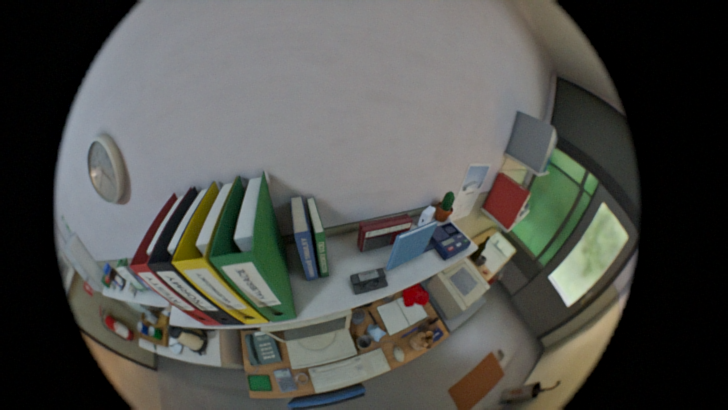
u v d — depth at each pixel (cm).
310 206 47.0
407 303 98.4
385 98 40.7
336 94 36.6
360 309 89.8
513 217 78.1
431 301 102.4
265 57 25.1
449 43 31.2
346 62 31.7
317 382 56.3
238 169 39.3
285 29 21.9
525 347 76.9
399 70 36.0
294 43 25.1
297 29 22.8
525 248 129.5
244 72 25.5
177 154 28.7
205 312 26.6
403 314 92.3
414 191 67.3
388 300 98.6
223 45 18.7
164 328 44.2
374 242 57.8
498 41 28.6
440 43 31.2
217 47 18.3
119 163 16.1
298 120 37.8
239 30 17.8
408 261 57.1
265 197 38.6
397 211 71.2
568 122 47.0
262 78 28.2
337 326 62.8
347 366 65.3
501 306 138.8
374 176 56.2
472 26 25.4
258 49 23.2
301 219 40.6
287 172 45.3
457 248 56.3
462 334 124.4
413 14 23.9
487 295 157.6
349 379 58.8
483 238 139.4
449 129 53.6
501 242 132.5
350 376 60.3
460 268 101.8
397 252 48.7
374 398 82.8
